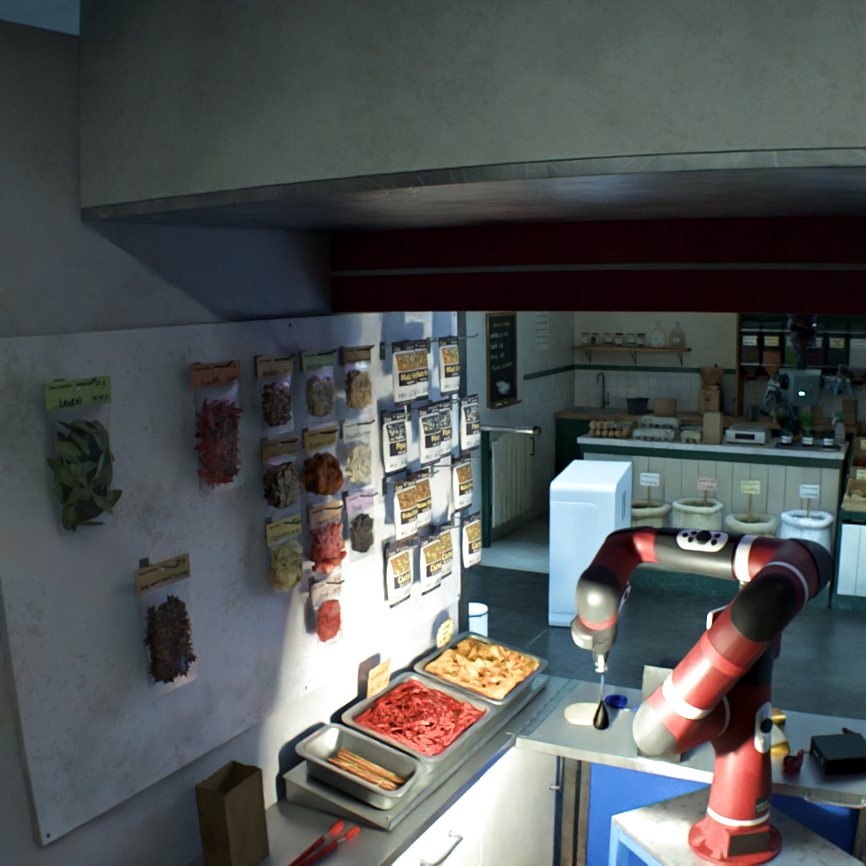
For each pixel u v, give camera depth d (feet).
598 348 28.554
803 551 5.429
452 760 7.052
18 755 4.578
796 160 3.101
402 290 6.554
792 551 5.438
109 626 5.048
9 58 4.281
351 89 3.908
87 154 4.711
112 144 4.615
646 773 8.273
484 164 3.672
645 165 3.366
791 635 17.394
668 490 21.758
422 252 6.437
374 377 7.291
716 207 4.742
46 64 4.485
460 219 5.621
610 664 16.501
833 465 19.760
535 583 21.353
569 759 8.593
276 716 6.532
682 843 6.364
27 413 4.504
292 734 6.708
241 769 5.817
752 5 3.080
